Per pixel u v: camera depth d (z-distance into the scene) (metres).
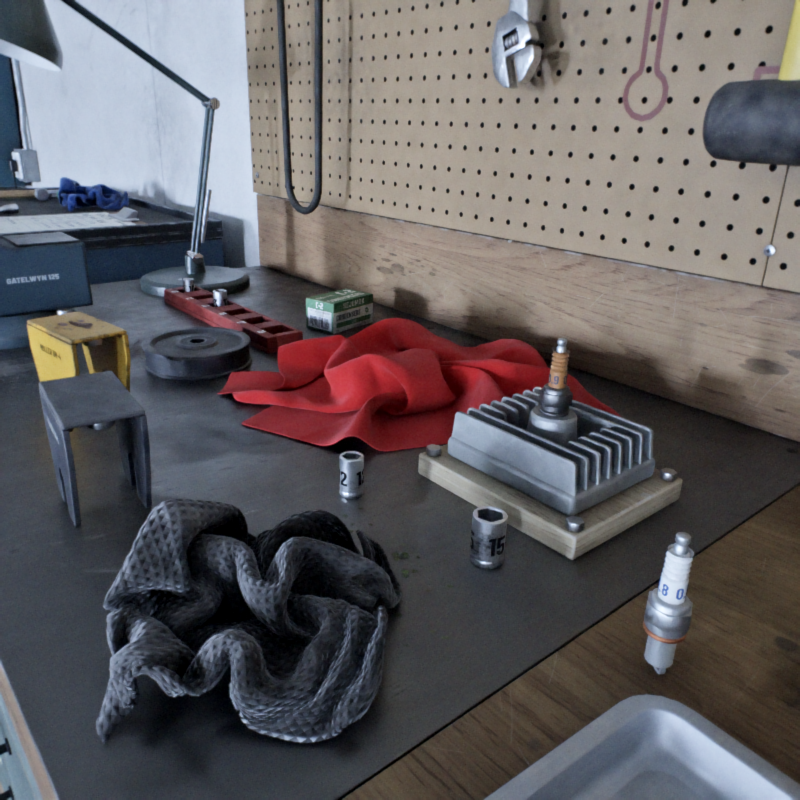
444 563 0.438
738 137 0.509
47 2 1.975
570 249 0.737
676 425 0.654
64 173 2.199
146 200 1.735
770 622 0.394
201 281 1.078
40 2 0.873
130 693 0.308
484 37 0.763
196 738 0.310
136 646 0.315
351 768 0.298
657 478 0.515
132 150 1.734
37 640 0.364
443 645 0.369
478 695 0.338
